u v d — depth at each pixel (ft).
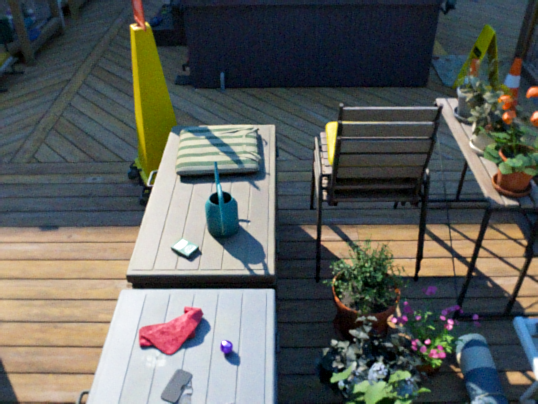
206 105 13.980
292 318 8.239
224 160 8.011
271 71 14.453
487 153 6.512
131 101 14.232
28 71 15.985
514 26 18.787
